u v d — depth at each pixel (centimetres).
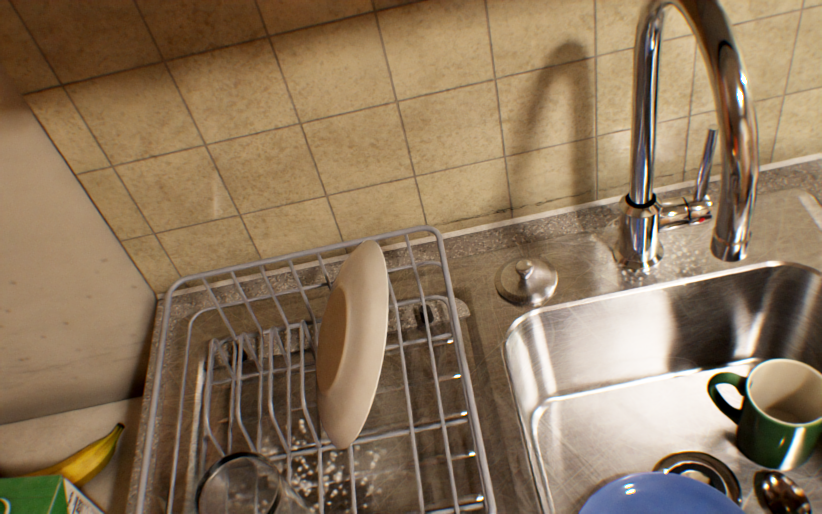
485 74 75.2
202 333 87.8
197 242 87.5
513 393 74.6
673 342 86.0
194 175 80.5
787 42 76.1
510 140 81.4
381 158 81.4
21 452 103.3
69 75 70.7
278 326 86.2
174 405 81.5
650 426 85.9
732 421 82.5
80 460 96.1
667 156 85.3
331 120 77.3
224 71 72.0
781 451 76.5
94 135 75.7
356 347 62.4
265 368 83.4
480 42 72.6
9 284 90.7
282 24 69.2
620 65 76.0
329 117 77.0
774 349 86.8
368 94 75.5
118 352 101.8
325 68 72.9
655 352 86.9
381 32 70.7
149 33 68.5
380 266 63.8
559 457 85.5
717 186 87.7
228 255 89.5
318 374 70.6
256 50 70.8
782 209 83.3
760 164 87.7
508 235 89.0
